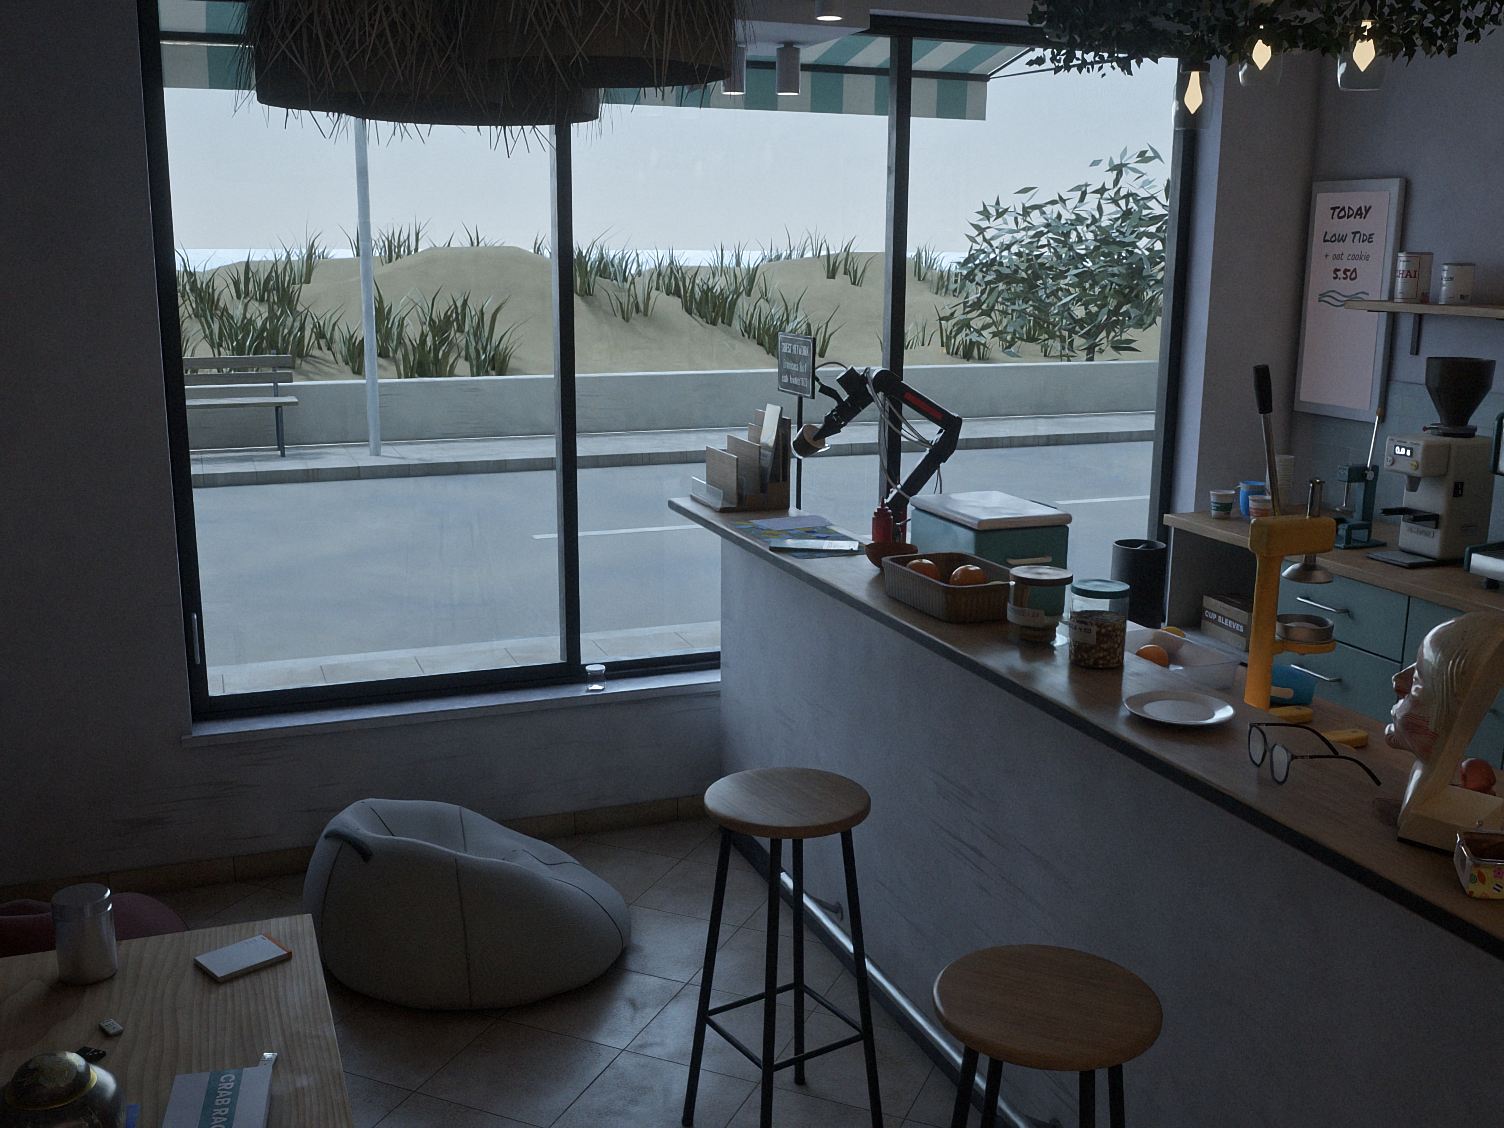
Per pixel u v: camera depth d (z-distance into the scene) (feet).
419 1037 10.733
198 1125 7.043
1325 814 6.119
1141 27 10.769
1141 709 7.409
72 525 12.189
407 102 8.109
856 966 9.173
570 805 14.406
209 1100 7.253
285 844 13.437
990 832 9.460
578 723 14.253
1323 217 15.816
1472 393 13.036
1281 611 14.269
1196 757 6.804
